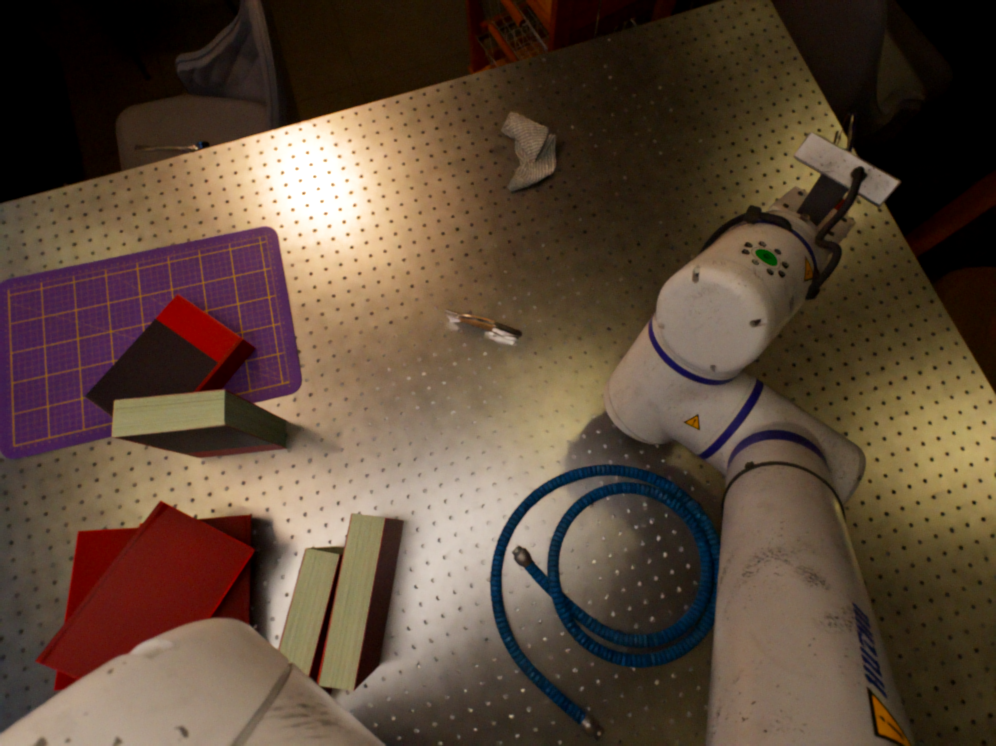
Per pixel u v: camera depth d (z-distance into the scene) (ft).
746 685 0.871
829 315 3.112
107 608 2.284
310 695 0.441
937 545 2.812
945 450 2.927
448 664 2.679
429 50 7.090
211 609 2.427
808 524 1.245
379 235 3.238
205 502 2.867
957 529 2.831
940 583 2.768
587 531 2.828
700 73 3.507
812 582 1.051
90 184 3.318
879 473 2.899
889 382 3.033
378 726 2.616
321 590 2.358
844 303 3.129
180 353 2.900
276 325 3.095
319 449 2.933
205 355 2.897
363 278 3.171
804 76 3.498
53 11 7.095
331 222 3.258
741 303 1.528
